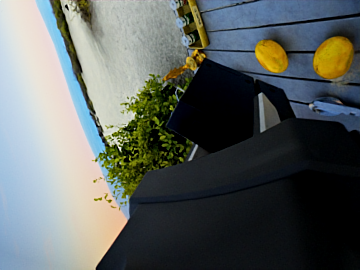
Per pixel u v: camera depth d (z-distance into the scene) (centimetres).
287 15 26.0
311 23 21.6
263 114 7.2
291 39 25.8
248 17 35.3
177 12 57.6
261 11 31.7
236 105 10.5
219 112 9.7
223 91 12.3
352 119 14.2
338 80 17.1
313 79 22.1
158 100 147.6
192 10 50.7
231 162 5.0
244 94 12.0
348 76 15.6
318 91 20.6
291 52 26.3
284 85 28.0
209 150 9.1
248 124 8.6
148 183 7.5
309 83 22.4
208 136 9.3
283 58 25.4
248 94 12.0
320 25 20.0
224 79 14.3
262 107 7.9
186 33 56.7
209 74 15.0
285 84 27.7
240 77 15.0
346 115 15.3
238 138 8.0
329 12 18.3
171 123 11.0
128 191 105.1
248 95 11.8
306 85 23.0
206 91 12.1
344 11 15.9
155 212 5.2
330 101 18.1
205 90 12.2
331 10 17.9
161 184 6.7
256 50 30.3
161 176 7.4
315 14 20.7
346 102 15.5
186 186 5.5
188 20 52.1
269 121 6.9
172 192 5.7
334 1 17.3
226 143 8.8
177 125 10.7
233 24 40.1
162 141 118.9
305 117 22.9
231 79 14.4
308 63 22.6
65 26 2028.7
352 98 14.7
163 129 127.8
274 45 27.3
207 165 5.9
